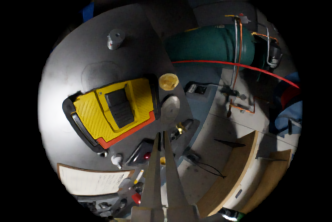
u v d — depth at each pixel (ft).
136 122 0.576
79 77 0.223
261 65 0.833
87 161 0.306
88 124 0.281
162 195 1.116
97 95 0.310
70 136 0.209
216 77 2.585
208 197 0.637
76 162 0.211
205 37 1.423
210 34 1.293
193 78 3.100
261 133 0.965
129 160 0.653
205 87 2.208
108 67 0.355
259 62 0.909
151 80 0.552
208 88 2.147
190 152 1.511
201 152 1.521
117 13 0.182
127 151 0.664
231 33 0.925
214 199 0.467
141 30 0.390
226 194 0.376
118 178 0.583
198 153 1.537
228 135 1.439
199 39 1.560
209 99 2.217
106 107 0.375
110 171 0.497
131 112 0.486
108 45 0.270
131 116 0.493
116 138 0.452
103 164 0.440
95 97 0.293
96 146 0.324
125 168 0.677
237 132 1.356
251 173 0.636
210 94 2.254
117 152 0.566
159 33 2.846
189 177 1.260
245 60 1.144
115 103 0.386
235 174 0.549
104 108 0.366
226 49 1.283
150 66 0.605
